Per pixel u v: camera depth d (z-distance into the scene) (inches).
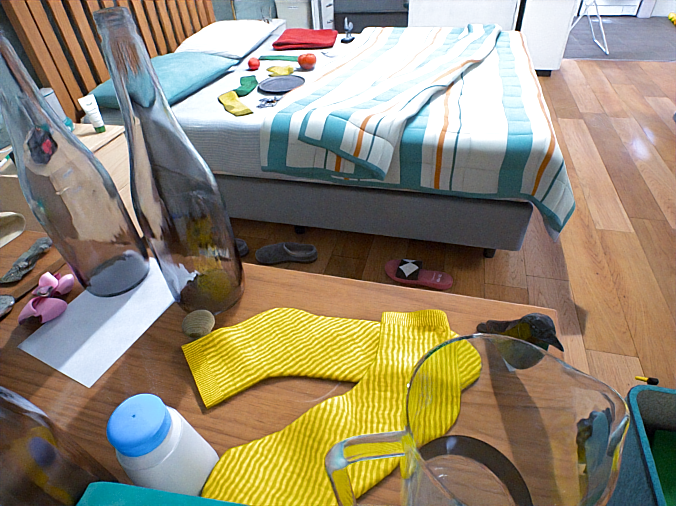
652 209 73.25
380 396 14.73
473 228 60.23
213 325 17.15
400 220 62.92
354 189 62.13
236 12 118.70
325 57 83.67
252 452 13.46
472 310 17.75
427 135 52.73
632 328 54.05
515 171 51.67
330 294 19.05
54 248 23.22
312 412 13.83
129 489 8.50
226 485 12.52
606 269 62.66
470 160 52.13
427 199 59.25
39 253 22.50
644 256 64.24
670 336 52.65
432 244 69.97
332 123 54.34
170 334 17.85
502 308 17.72
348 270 66.46
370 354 16.13
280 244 68.07
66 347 17.62
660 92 113.46
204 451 12.34
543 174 50.57
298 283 19.74
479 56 72.27
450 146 52.00
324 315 18.10
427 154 53.36
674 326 53.78
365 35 89.47
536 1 115.76
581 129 99.00
